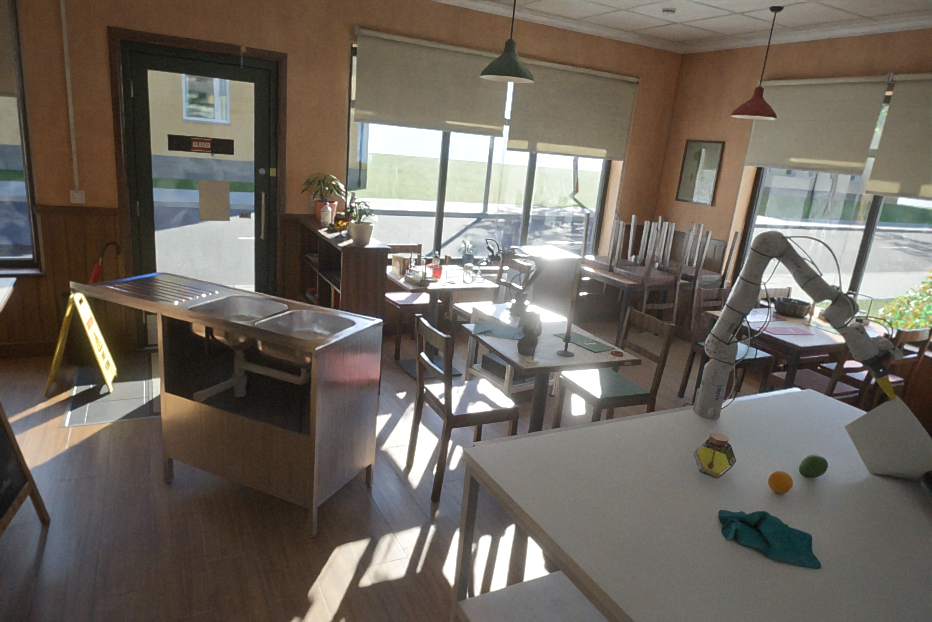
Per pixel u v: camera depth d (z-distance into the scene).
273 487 2.666
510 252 4.247
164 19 4.039
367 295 3.915
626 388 3.455
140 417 3.549
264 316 3.040
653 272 5.165
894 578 1.503
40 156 3.947
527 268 4.701
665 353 3.380
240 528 2.668
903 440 1.987
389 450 3.452
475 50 4.990
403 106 4.891
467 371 4.482
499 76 3.668
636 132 6.063
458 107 5.104
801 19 4.544
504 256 4.318
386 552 2.606
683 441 2.132
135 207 4.287
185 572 2.380
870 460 2.037
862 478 1.993
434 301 4.554
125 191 4.208
